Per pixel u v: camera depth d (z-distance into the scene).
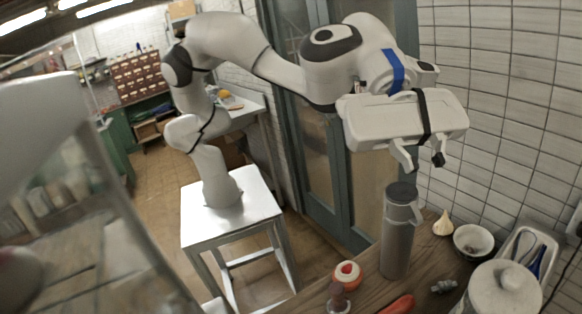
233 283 1.499
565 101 0.350
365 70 0.394
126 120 3.776
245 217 0.941
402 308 0.483
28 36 2.666
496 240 0.597
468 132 0.591
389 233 0.525
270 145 1.986
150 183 2.879
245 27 0.494
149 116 4.022
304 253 1.647
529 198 0.481
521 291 0.229
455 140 0.636
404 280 0.582
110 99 3.796
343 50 0.395
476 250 0.589
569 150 0.368
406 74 0.374
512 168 0.506
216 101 1.979
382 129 0.334
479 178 0.602
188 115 0.877
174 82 0.597
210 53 0.540
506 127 0.491
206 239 0.860
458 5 0.478
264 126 1.777
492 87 0.490
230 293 1.282
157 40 3.898
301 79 0.537
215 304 0.461
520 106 0.444
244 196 1.064
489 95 0.504
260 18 1.388
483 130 0.550
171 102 4.375
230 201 1.020
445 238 0.665
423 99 0.349
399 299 0.505
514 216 0.530
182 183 2.753
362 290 0.584
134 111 4.068
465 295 0.319
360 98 0.359
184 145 0.871
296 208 2.011
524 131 0.453
